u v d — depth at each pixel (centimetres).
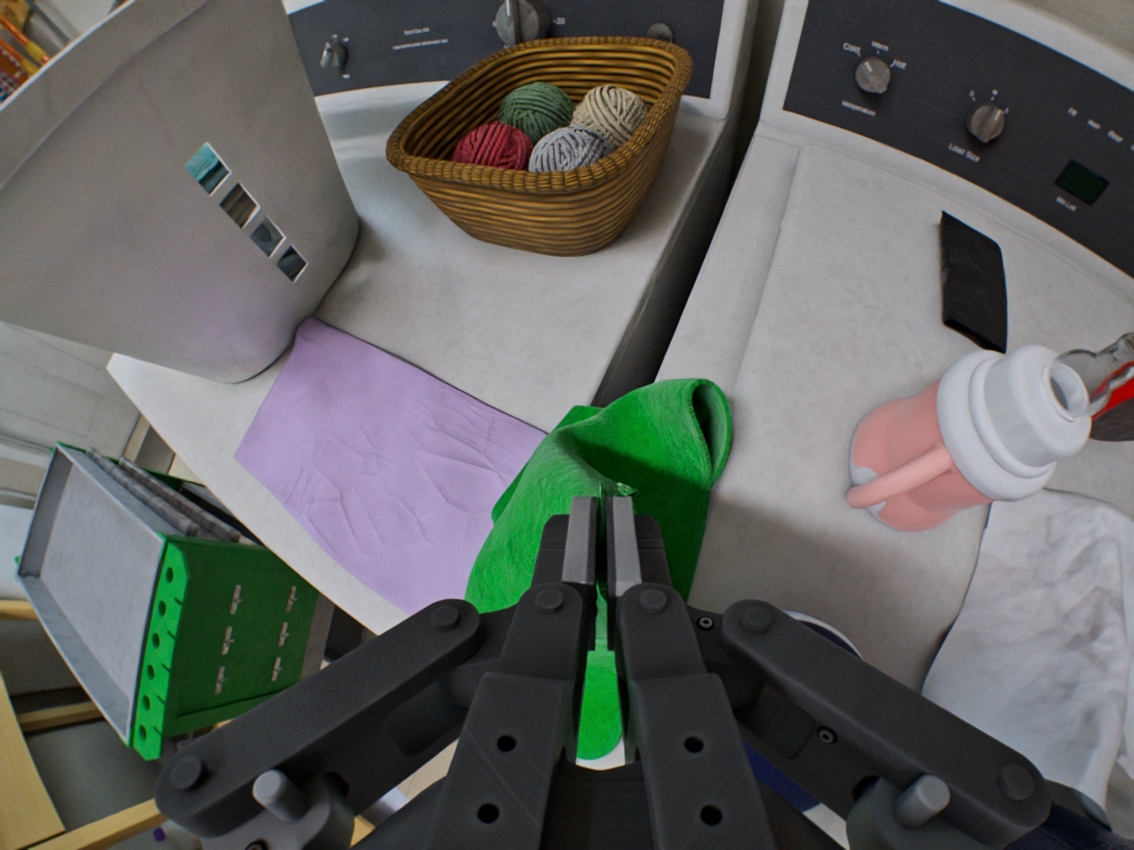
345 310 29.2
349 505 23.6
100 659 40.1
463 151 24.6
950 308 19.0
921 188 24.7
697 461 19.2
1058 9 15.1
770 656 5.7
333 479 24.3
